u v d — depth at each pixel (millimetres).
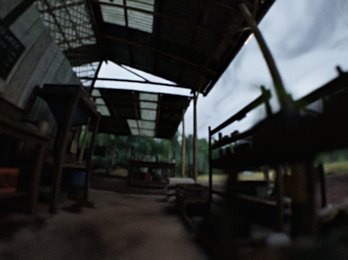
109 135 22143
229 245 322
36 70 1247
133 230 950
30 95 1175
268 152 288
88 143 26732
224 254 318
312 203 422
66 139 1162
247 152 281
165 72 3714
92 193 2060
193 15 2014
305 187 475
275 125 364
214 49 2305
